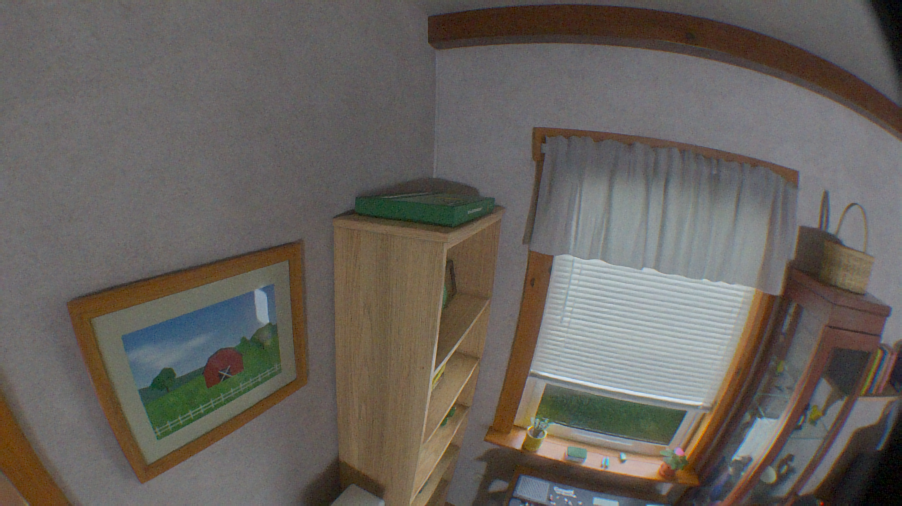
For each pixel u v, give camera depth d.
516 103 1.041
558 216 0.952
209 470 0.546
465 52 1.101
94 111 0.320
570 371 1.096
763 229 0.529
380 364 0.772
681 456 0.757
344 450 0.929
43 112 0.259
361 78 0.798
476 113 1.134
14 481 0.199
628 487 0.926
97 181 0.346
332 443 0.940
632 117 0.814
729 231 0.620
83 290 0.344
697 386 0.767
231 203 0.547
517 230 1.132
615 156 0.835
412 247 0.666
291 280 0.677
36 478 0.234
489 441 1.223
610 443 1.037
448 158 1.235
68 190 0.311
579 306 1.051
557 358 1.125
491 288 1.180
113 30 0.306
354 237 0.747
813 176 0.367
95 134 0.330
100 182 0.350
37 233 0.280
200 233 0.503
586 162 0.891
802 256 0.439
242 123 0.536
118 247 0.386
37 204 0.276
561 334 1.105
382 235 0.703
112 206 0.370
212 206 0.516
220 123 0.499
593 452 1.034
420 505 1.054
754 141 0.536
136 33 0.337
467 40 1.023
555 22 0.817
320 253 0.773
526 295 1.133
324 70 0.681
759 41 0.378
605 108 0.863
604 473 1.002
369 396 0.815
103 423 0.363
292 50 0.593
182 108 0.434
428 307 0.669
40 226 0.283
